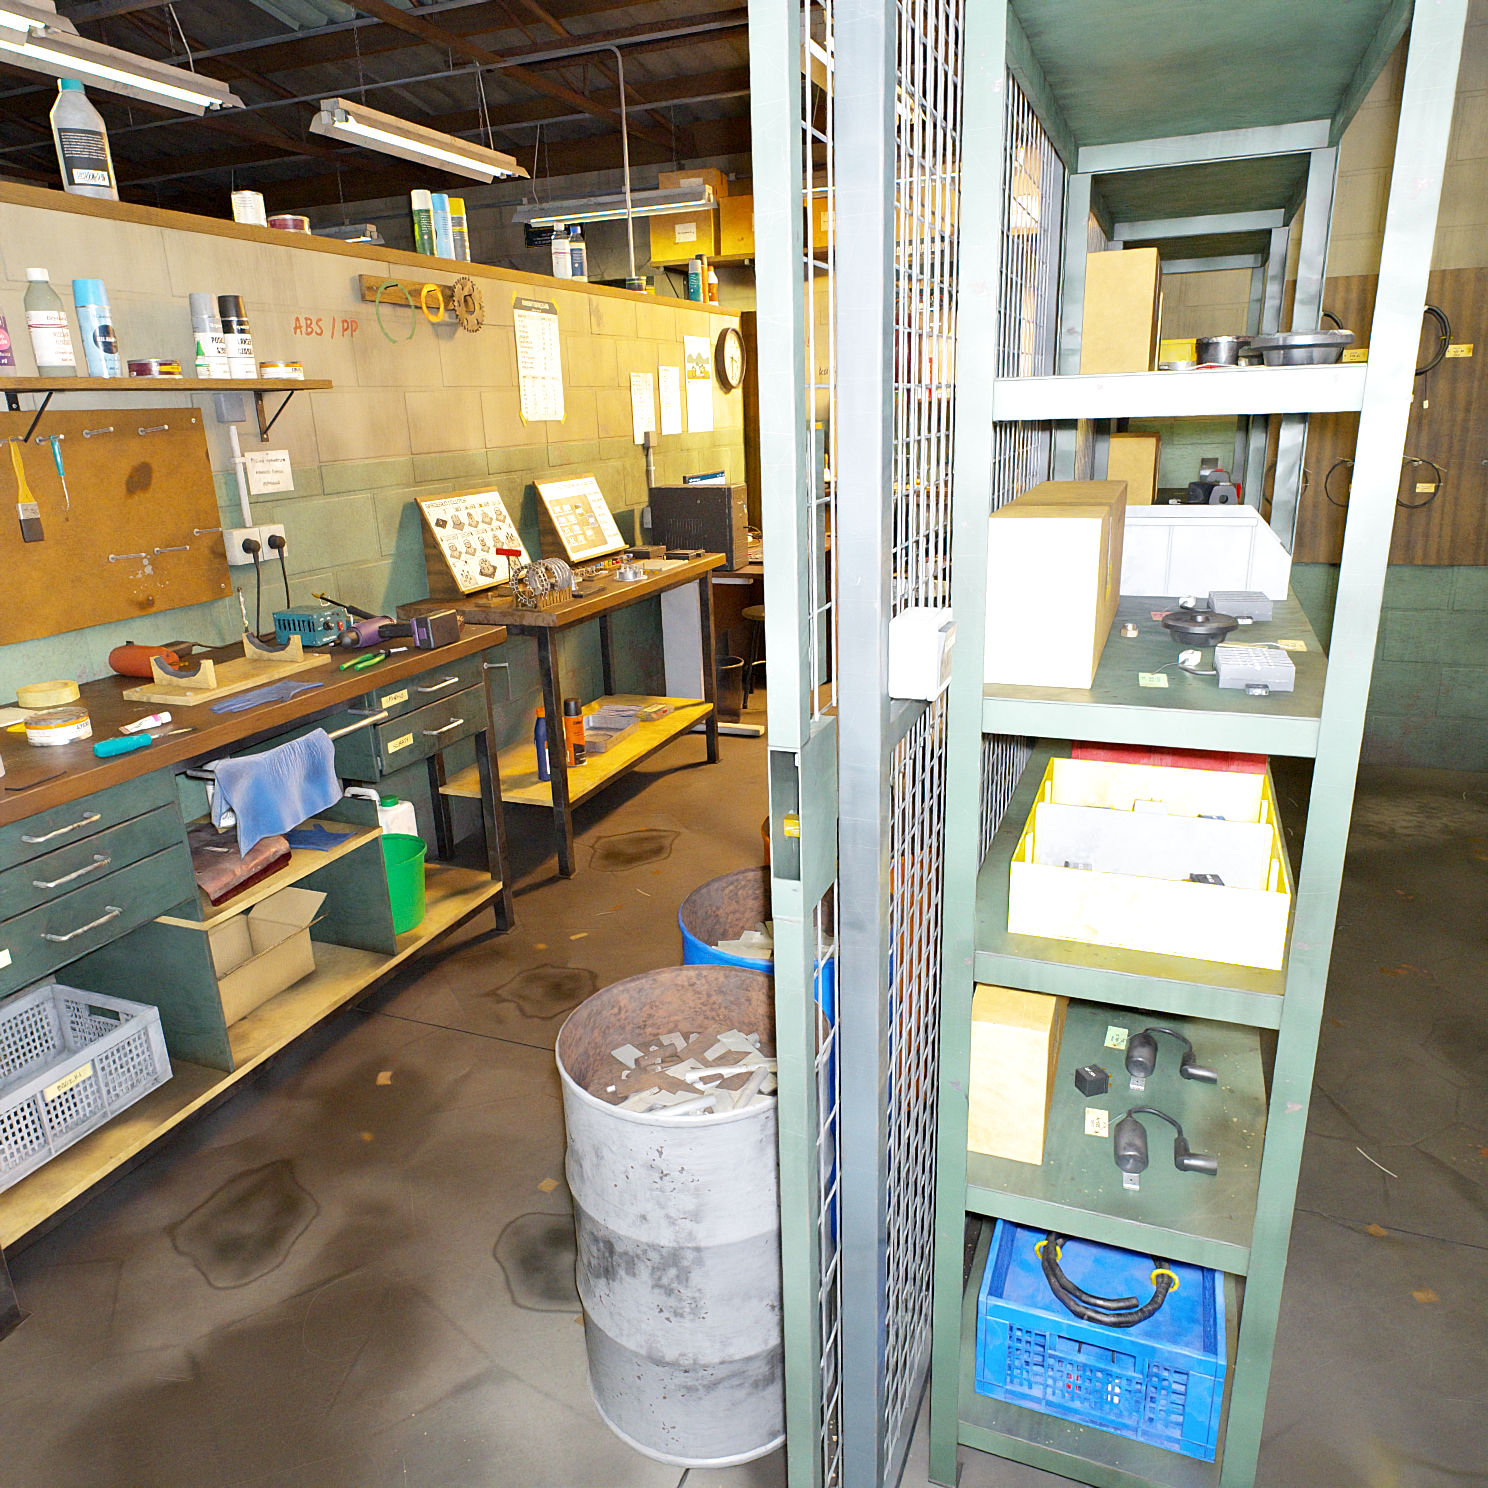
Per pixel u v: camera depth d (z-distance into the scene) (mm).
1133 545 1654
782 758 971
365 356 3151
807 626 917
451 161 5008
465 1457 1545
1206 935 1186
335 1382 1672
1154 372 996
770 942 1964
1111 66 1302
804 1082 1026
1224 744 1068
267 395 2829
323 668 2466
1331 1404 1579
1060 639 1152
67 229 2295
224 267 2672
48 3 3153
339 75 6651
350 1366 1700
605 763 3721
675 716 4255
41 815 1755
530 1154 2170
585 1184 1463
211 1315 1806
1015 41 1121
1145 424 4163
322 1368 1698
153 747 1908
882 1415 1240
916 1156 2125
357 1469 1533
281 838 2342
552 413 4093
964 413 1064
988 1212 1329
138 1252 1949
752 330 5720
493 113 7007
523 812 4022
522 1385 1656
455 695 2753
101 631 2444
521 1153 2174
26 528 2199
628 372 4626
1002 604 1164
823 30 3471
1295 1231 1904
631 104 6665
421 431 3407
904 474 1243
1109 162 1717
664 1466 1522
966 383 1056
